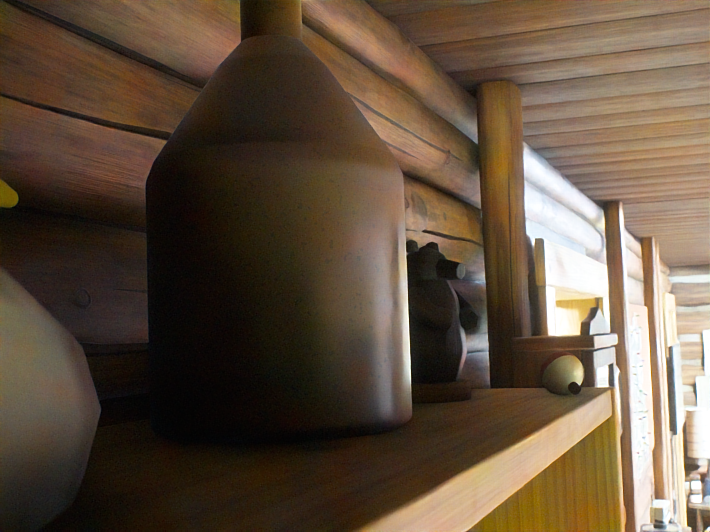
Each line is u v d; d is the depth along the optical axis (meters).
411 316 0.740
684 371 7.437
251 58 0.539
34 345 0.247
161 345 0.518
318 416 0.491
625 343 3.393
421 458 0.412
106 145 0.693
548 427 0.542
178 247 0.509
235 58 0.544
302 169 0.497
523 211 1.752
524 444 0.478
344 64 1.155
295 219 0.495
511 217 1.689
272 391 0.488
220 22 0.869
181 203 0.508
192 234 0.504
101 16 0.735
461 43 1.486
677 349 5.637
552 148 2.382
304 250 0.495
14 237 0.610
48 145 0.640
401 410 0.526
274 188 0.494
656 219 4.083
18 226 0.624
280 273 0.492
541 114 2.001
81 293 0.647
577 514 0.831
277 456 0.437
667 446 5.110
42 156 0.640
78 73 0.661
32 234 0.631
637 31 1.456
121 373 0.714
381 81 1.286
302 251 0.494
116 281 0.693
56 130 0.642
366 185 0.514
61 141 0.650
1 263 0.587
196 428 0.498
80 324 0.647
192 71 0.872
